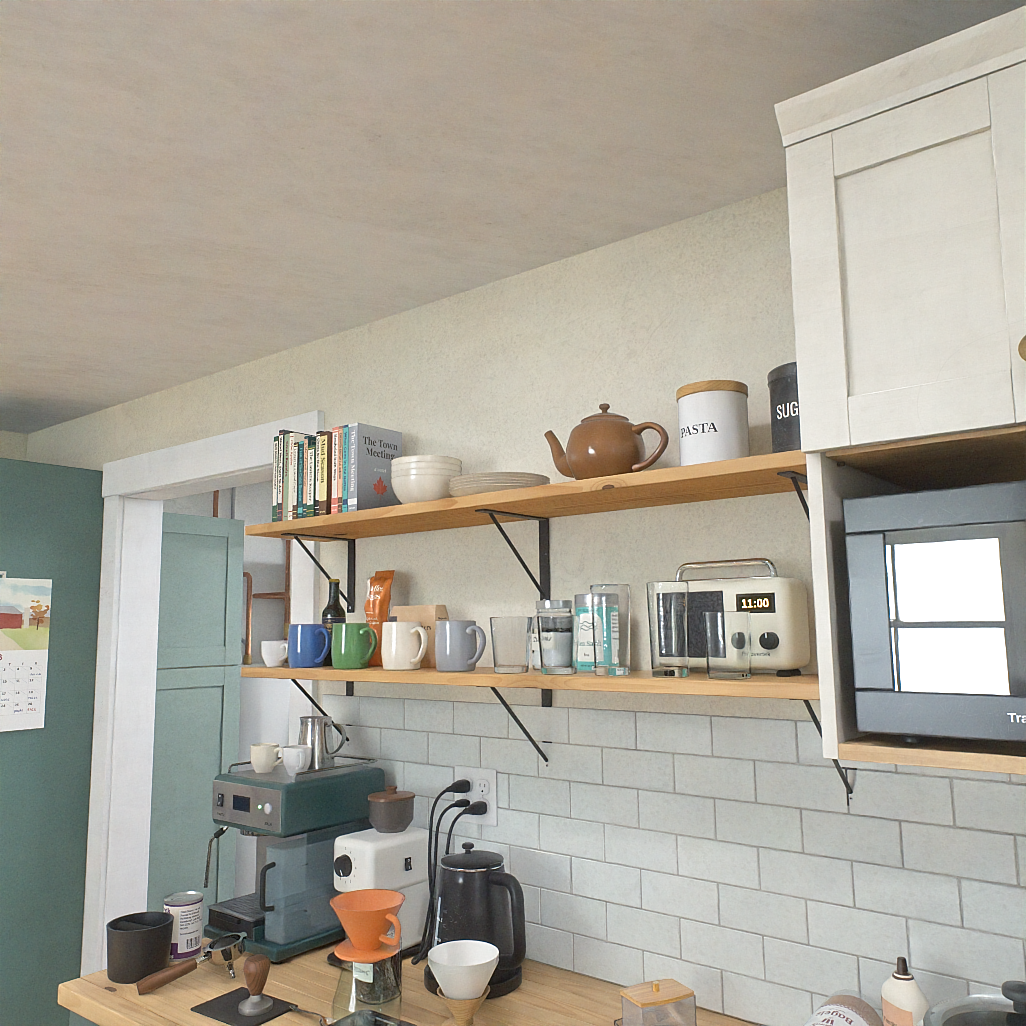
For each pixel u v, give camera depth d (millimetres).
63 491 2896
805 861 1429
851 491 1152
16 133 1377
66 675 2852
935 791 1321
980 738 934
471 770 1874
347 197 1587
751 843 1487
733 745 1523
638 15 1127
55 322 2206
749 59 1217
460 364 2021
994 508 945
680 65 1228
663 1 1103
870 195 1054
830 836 1409
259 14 1117
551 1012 1511
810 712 1296
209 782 3258
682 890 1557
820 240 1079
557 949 1707
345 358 2279
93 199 1586
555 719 1758
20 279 1938
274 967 1731
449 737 1928
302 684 2237
